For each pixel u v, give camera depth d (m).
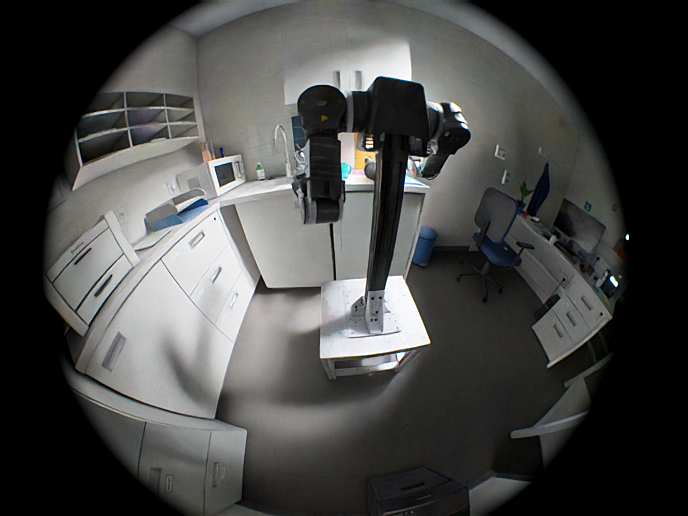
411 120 0.219
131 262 0.306
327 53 0.461
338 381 0.835
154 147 0.386
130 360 0.218
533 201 1.173
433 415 0.590
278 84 0.750
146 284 0.363
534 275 1.100
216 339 0.752
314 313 1.240
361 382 0.822
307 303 1.319
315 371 0.889
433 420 0.566
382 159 0.297
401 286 0.795
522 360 0.631
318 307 1.284
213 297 0.788
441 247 1.780
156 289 0.411
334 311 0.705
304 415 0.671
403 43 0.367
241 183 1.167
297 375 0.866
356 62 0.504
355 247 1.074
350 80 0.591
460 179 1.234
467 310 1.119
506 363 0.676
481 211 1.046
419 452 0.436
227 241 0.955
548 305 0.706
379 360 0.923
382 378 0.828
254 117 0.911
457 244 1.750
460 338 0.943
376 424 0.614
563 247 0.564
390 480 0.305
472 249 1.763
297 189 0.373
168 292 0.474
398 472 0.367
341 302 0.742
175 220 0.582
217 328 0.792
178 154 0.705
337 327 0.642
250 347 1.002
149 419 0.137
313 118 0.223
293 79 0.572
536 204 1.113
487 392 0.582
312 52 0.451
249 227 0.965
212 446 0.288
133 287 0.293
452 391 0.672
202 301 0.692
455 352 0.870
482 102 0.672
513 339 0.793
